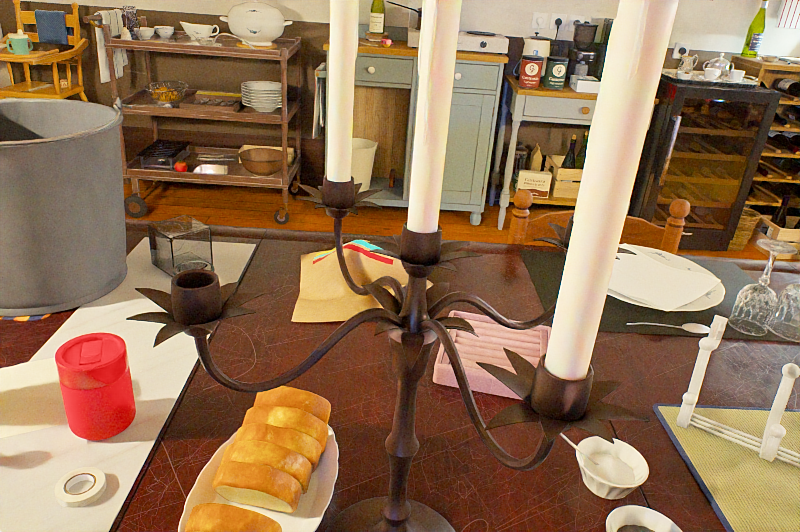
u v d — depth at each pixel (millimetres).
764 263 1294
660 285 1119
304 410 656
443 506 653
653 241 1339
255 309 988
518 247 1282
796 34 3330
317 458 639
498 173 3606
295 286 1065
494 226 3415
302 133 3583
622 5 246
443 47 380
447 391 831
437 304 481
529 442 751
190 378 818
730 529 648
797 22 3240
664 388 870
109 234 962
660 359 937
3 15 3312
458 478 690
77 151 860
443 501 659
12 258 870
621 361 925
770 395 873
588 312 297
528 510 656
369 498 656
